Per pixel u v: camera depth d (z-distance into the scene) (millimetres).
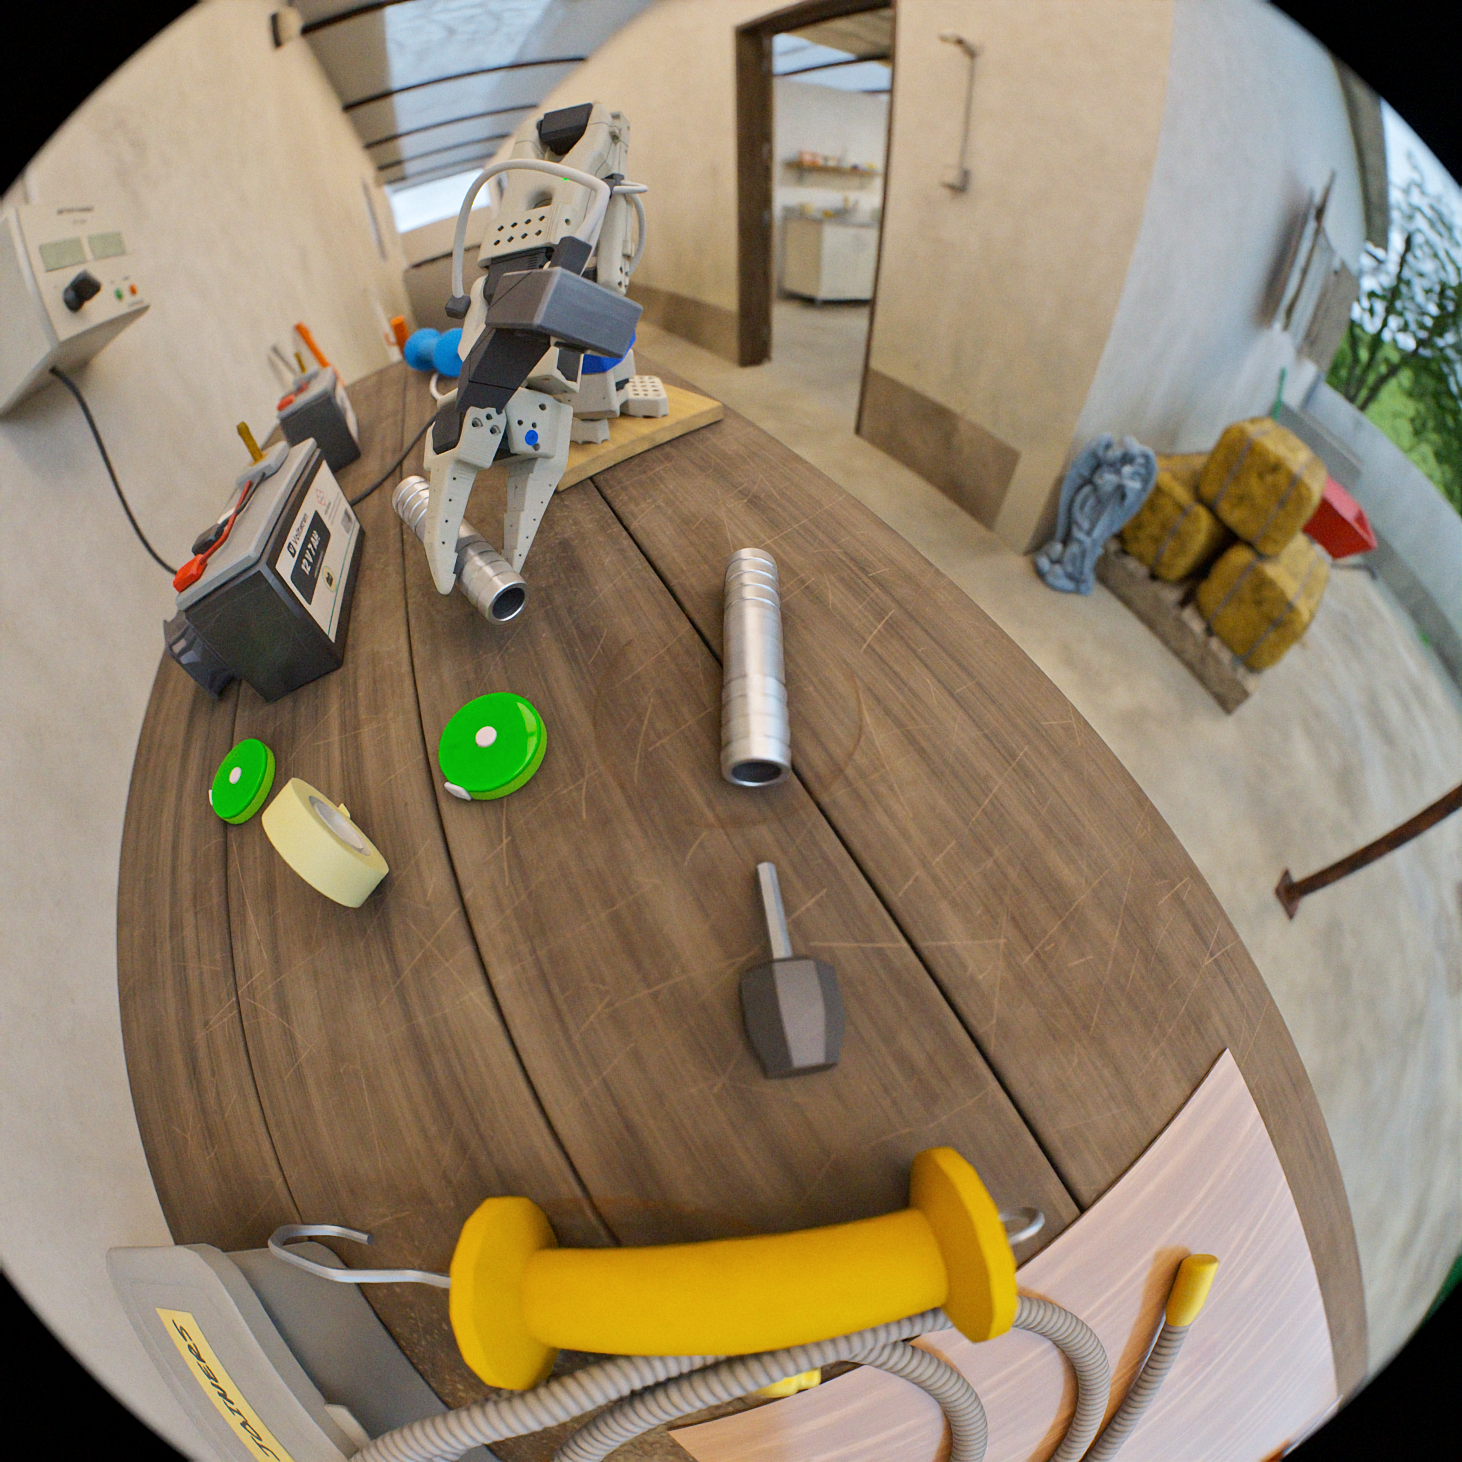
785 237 3160
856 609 253
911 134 817
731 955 169
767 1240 93
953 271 1124
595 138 141
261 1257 58
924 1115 136
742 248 1882
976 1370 70
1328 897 857
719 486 315
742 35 784
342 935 167
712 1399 58
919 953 169
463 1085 141
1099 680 1298
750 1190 125
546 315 122
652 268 2679
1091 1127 124
